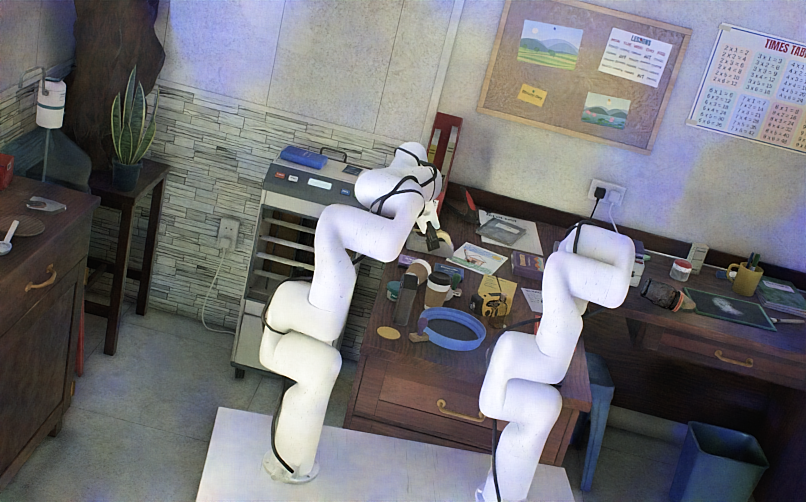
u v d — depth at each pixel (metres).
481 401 2.141
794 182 3.497
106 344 3.561
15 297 2.427
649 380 3.819
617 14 3.341
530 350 2.068
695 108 3.438
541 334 2.071
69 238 2.703
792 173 3.486
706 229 3.596
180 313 3.951
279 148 3.652
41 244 2.492
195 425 3.315
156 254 3.867
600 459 3.693
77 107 3.353
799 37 3.318
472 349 2.608
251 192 3.728
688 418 3.860
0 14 2.965
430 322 2.696
